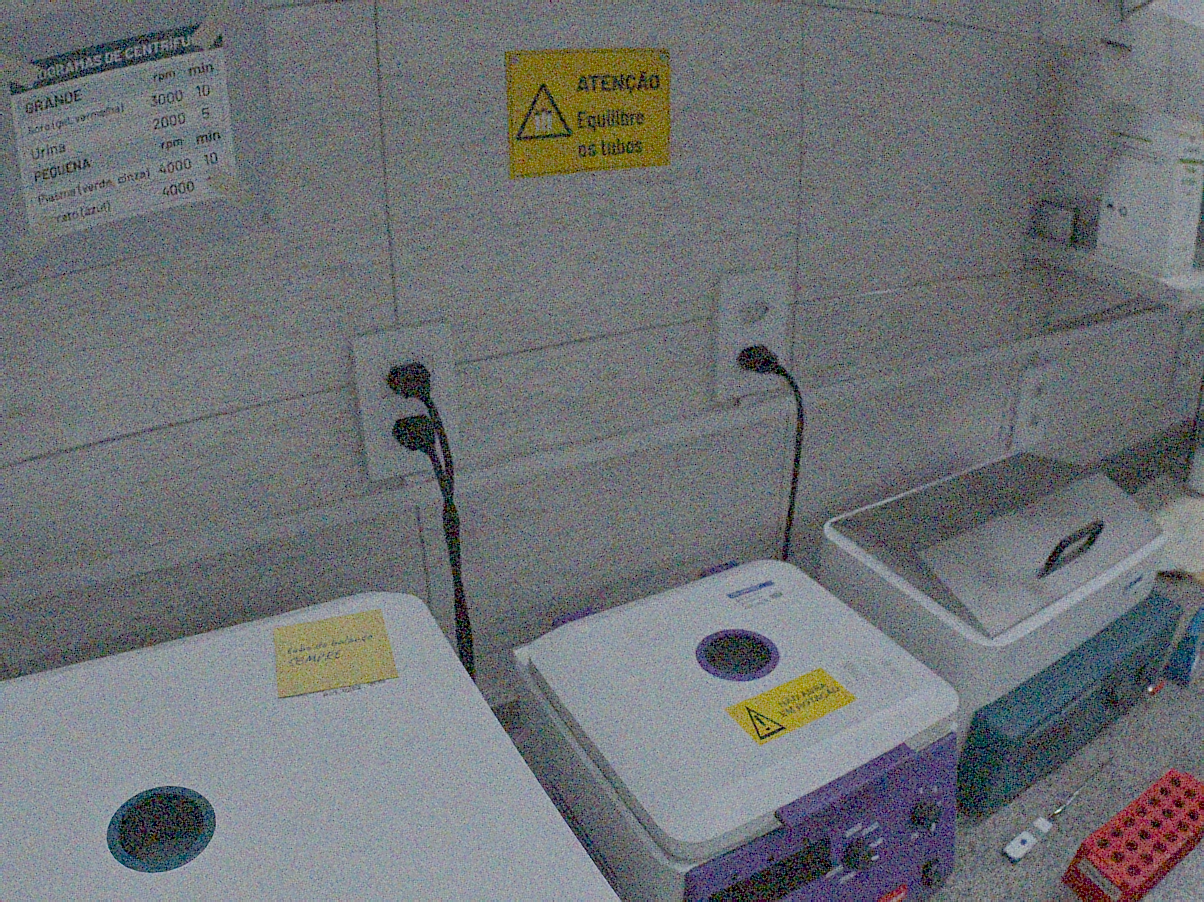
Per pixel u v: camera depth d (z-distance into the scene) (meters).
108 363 0.593
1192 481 1.219
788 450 0.941
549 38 0.649
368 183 0.635
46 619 0.638
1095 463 1.298
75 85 0.500
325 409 0.690
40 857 0.370
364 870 0.387
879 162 0.846
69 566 0.628
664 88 0.708
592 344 0.779
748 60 0.734
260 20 0.544
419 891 0.377
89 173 0.530
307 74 0.579
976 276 0.983
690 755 0.567
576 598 0.886
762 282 0.823
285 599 0.738
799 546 1.011
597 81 0.679
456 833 0.411
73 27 0.482
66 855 0.375
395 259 0.669
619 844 0.599
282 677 0.521
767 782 0.543
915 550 0.770
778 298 0.840
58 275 0.547
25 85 0.481
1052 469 0.921
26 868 0.361
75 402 0.591
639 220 0.751
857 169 0.837
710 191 0.771
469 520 0.793
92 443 0.609
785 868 0.553
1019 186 0.962
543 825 0.421
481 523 0.800
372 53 0.594
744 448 0.910
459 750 0.468
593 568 0.880
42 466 0.594
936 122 0.862
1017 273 1.019
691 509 0.909
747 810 0.531
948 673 0.729
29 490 0.595
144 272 0.581
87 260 0.554
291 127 0.590
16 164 0.501
